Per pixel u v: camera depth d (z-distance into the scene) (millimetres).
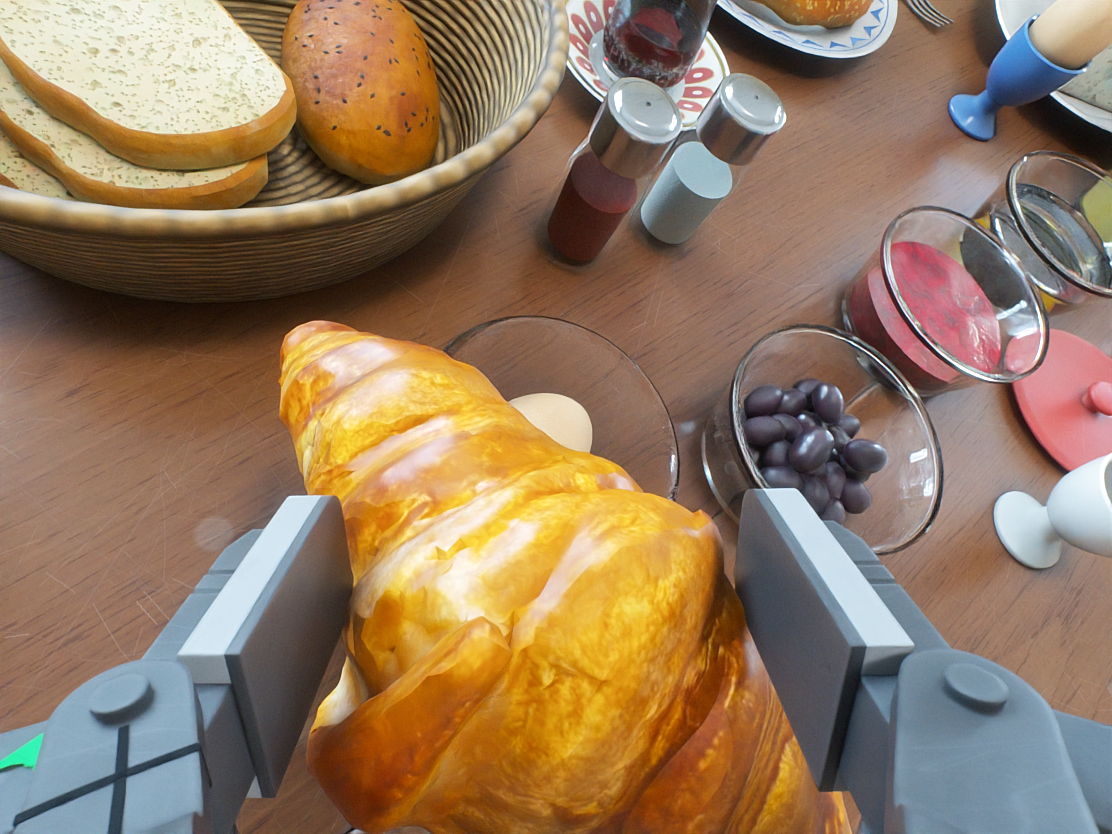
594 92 351
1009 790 53
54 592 212
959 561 335
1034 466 378
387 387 118
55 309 244
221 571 91
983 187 468
